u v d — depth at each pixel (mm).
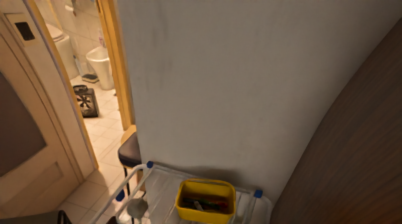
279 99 585
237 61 561
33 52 1468
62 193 1968
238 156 754
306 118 595
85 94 2685
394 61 385
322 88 544
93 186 2137
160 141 830
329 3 480
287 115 606
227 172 818
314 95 556
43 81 1535
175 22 558
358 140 340
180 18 551
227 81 600
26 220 1293
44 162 1696
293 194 604
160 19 567
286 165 713
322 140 504
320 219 365
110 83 3378
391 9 478
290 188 665
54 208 1934
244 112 642
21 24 1412
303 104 575
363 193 272
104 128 2768
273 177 762
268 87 575
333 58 512
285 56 527
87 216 1912
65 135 1787
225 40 543
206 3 522
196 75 618
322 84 540
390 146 271
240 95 613
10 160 1480
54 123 1671
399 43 410
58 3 3387
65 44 3370
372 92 384
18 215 1643
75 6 3300
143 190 2091
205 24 539
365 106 377
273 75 555
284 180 755
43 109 1566
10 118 1421
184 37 569
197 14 536
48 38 1511
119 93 2376
